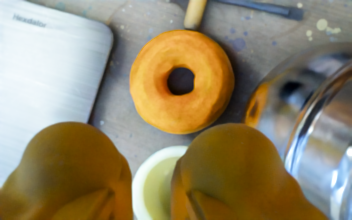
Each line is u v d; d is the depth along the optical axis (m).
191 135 0.599
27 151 0.103
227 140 0.100
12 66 0.630
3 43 0.635
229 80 0.567
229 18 0.603
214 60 0.565
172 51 0.575
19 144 0.619
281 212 0.097
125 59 0.622
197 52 0.568
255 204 0.096
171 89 0.608
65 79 0.615
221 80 0.563
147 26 0.621
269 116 0.419
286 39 0.588
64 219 0.093
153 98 0.574
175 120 0.567
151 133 0.608
